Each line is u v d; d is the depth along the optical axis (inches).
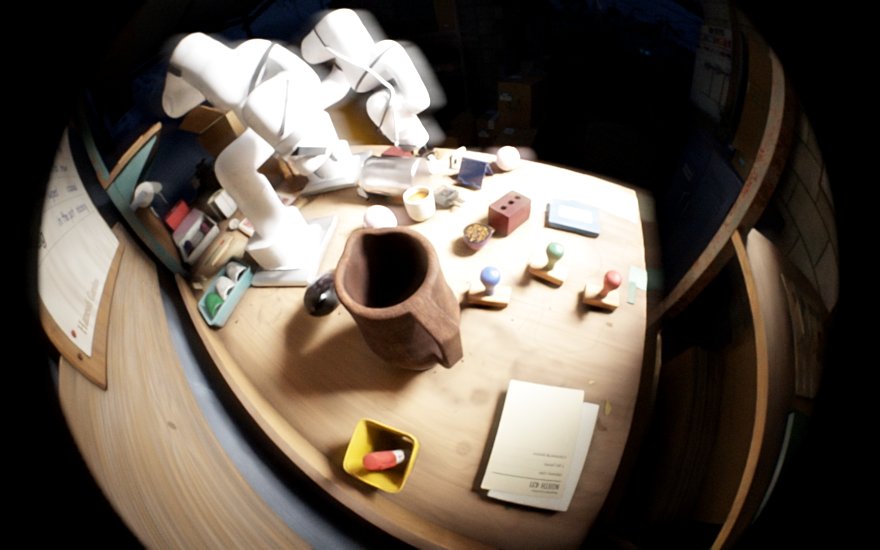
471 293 15.28
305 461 8.93
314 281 13.99
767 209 13.33
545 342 13.47
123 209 11.25
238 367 14.60
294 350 15.38
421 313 8.23
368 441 10.27
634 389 10.53
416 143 20.25
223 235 26.53
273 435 9.74
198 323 15.17
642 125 108.88
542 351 13.20
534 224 18.93
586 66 257.74
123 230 12.47
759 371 3.12
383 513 7.56
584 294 14.14
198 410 7.60
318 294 13.19
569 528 6.82
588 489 7.98
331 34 11.48
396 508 8.64
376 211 18.96
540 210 19.79
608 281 12.13
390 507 8.49
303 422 12.28
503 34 75.74
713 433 8.63
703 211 29.40
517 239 18.27
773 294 3.86
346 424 12.14
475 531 7.81
